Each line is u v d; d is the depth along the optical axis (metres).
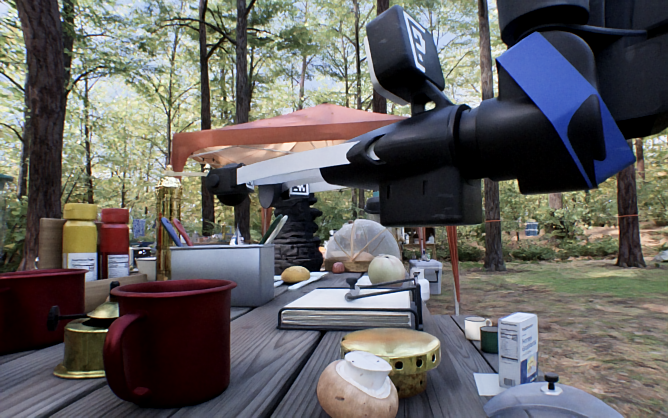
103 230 0.655
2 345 0.352
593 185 0.158
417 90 0.218
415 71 0.205
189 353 0.233
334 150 0.226
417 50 0.214
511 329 0.936
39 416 0.229
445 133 0.187
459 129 0.188
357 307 0.430
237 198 0.314
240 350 0.362
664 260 8.725
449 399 0.239
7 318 0.354
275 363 0.322
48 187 7.128
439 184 0.192
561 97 0.153
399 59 0.203
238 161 5.544
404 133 0.198
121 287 0.261
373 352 0.242
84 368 0.279
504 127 0.170
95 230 0.593
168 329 0.229
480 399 0.884
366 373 0.201
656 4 0.198
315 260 1.106
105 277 0.647
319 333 0.429
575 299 4.383
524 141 0.165
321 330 0.433
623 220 8.018
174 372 0.228
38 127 7.057
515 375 0.919
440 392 0.251
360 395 0.193
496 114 0.174
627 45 0.175
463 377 0.277
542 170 0.167
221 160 5.206
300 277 0.867
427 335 0.280
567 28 0.167
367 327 0.428
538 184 0.171
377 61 0.212
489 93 8.739
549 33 0.162
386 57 0.208
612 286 5.186
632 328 2.896
